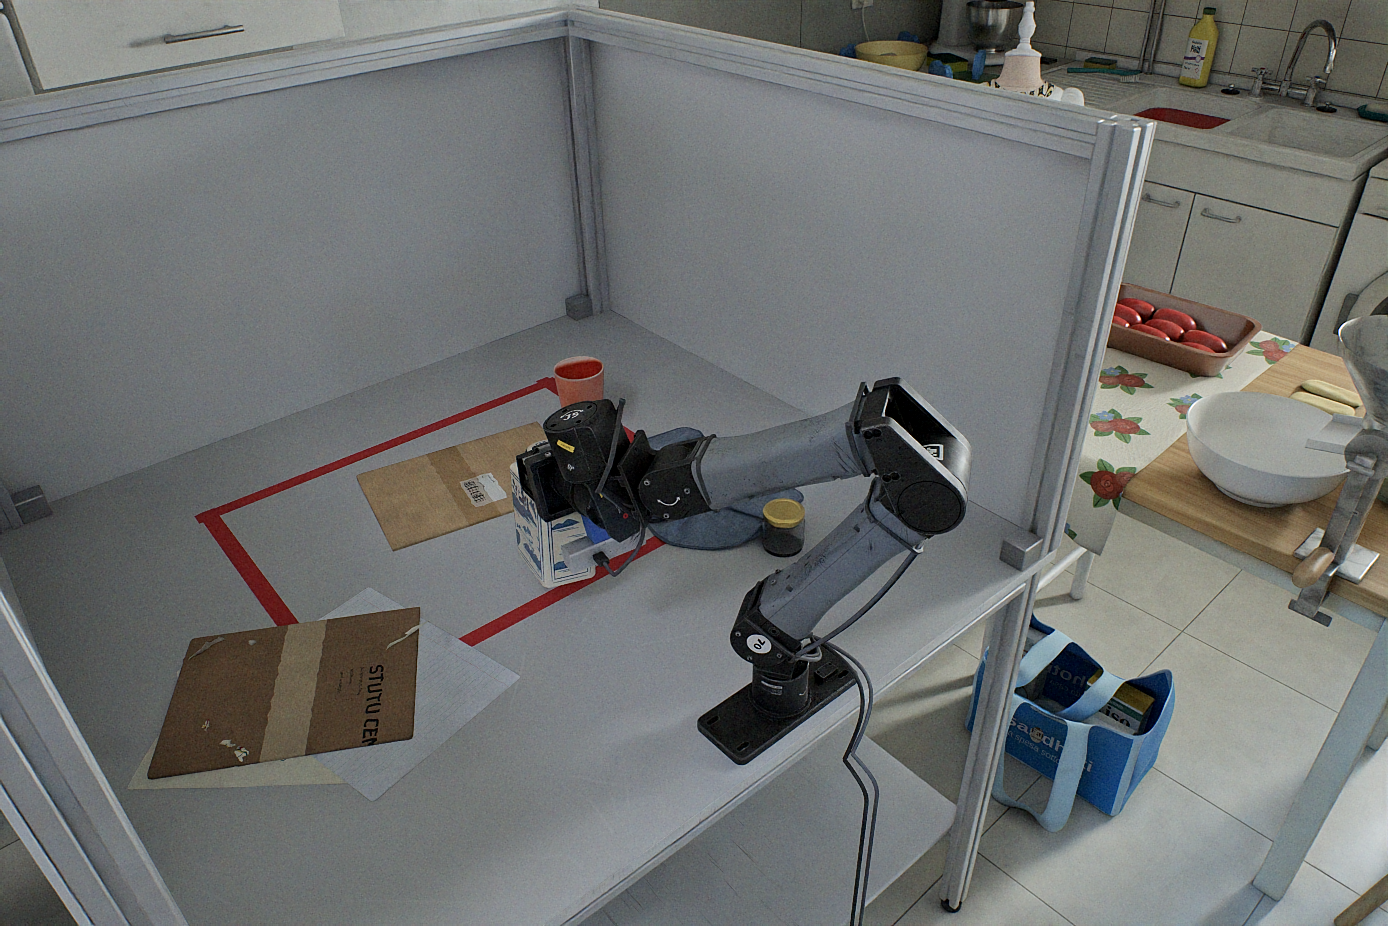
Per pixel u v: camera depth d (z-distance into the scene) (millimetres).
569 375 1594
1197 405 1592
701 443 963
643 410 1646
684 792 1012
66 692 1147
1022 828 1920
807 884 1582
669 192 1680
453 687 1140
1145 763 1878
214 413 1578
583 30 1626
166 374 1504
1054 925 1752
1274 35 3083
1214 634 2344
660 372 1753
